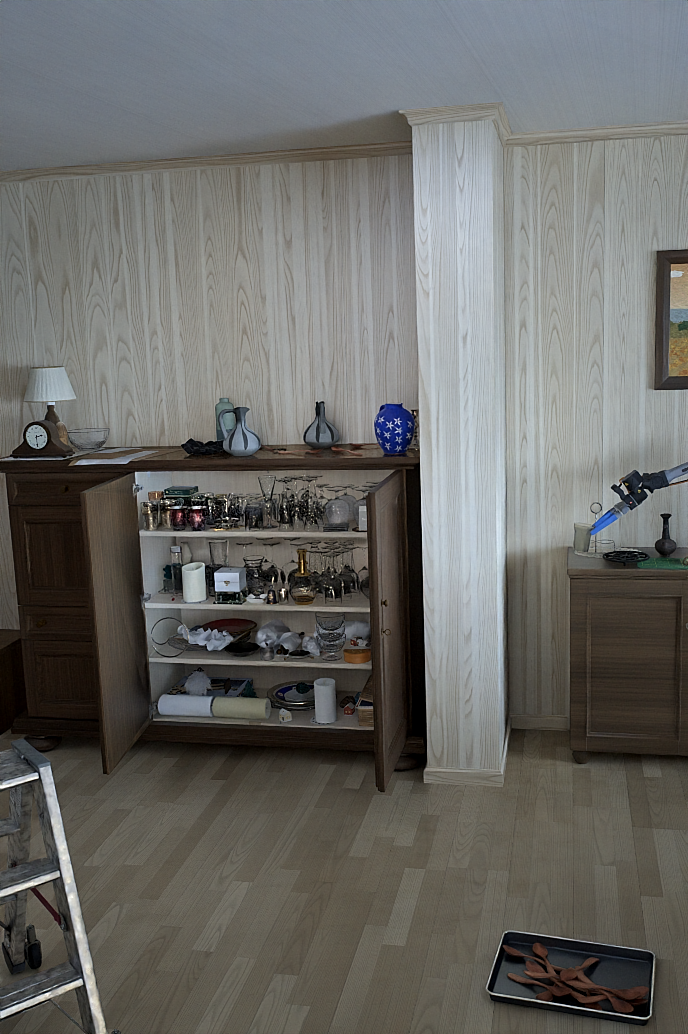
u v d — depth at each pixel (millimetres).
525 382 4426
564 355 4373
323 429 4417
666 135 4135
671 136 4137
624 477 4157
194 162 4530
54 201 4710
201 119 3736
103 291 4739
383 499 3713
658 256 4198
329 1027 2725
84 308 4772
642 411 4349
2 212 4770
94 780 4307
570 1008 2733
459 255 3785
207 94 3353
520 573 4579
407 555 4186
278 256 4546
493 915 3214
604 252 4267
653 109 3856
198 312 4665
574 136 4198
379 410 4267
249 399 4689
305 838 3747
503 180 4298
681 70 3265
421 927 3164
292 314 4579
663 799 3948
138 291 4705
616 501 4438
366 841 3709
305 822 3870
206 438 4764
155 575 4610
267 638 4563
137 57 2881
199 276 4634
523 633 4624
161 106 3502
